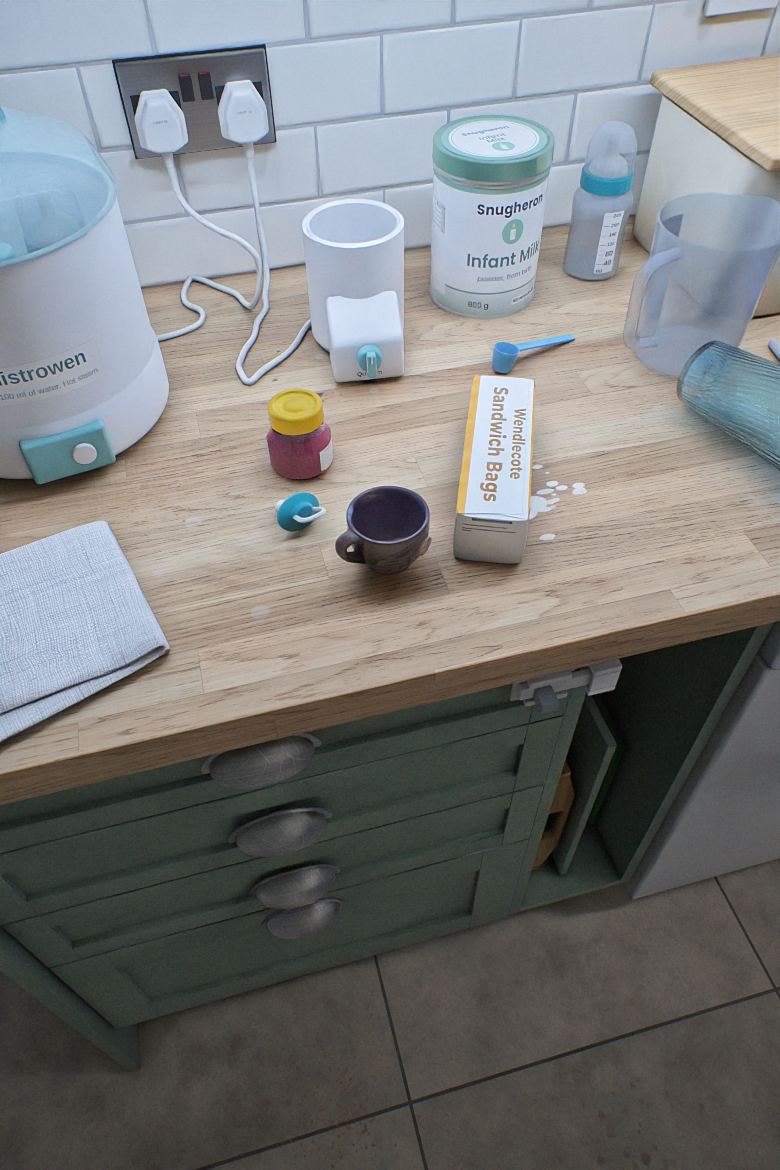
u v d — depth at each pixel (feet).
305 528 2.292
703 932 4.417
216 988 3.663
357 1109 3.920
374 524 2.216
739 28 3.020
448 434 2.551
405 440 2.536
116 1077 4.030
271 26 2.640
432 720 2.433
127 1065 3.952
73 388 2.244
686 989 4.235
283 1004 4.226
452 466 2.452
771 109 2.703
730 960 4.323
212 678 1.965
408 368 2.787
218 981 3.659
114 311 2.237
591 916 4.483
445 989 4.256
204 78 2.652
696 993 4.222
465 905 3.783
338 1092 3.967
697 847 3.811
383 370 2.696
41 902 2.606
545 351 2.836
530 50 2.889
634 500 2.338
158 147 2.703
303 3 2.620
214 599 2.128
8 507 2.373
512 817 3.084
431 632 2.042
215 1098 3.962
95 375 2.268
